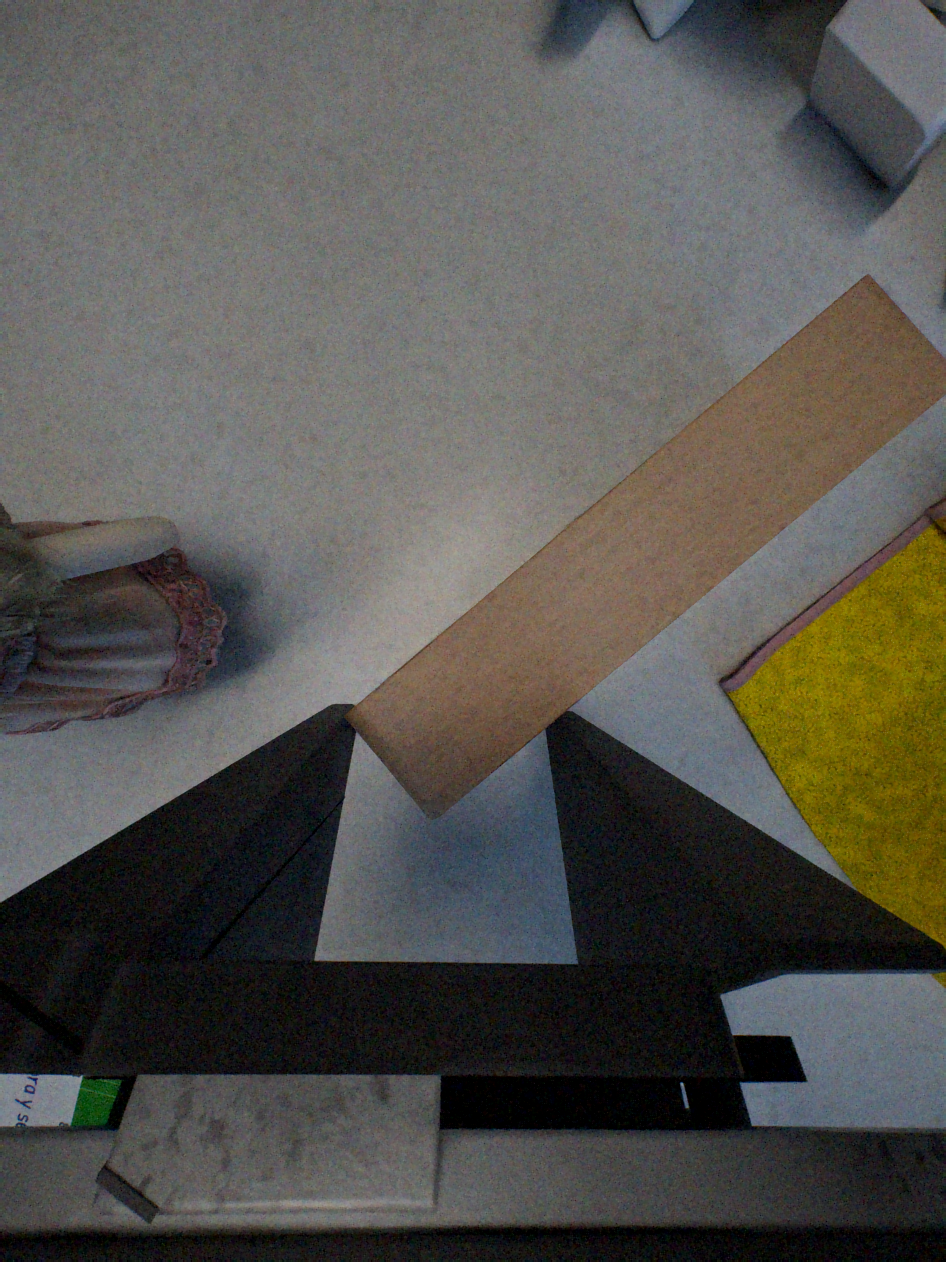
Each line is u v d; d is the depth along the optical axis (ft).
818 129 0.631
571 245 0.639
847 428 0.392
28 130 0.662
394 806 0.637
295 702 0.642
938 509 0.593
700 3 0.638
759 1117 0.618
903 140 0.535
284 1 0.654
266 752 0.315
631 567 0.396
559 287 0.638
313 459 0.645
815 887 0.186
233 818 0.222
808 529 0.625
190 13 0.658
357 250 0.647
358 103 0.649
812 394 0.393
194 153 0.655
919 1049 0.613
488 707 0.398
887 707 0.608
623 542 0.396
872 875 0.594
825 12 0.633
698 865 0.197
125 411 0.654
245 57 0.655
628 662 0.630
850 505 0.624
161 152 0.657
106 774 0.648
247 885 0.217
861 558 0.623
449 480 0.640
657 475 0.396
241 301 0.651
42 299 0.659
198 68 0.657
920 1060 0.613
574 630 0.397
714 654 0.627
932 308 0.624
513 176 0.642
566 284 0.638
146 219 0.656
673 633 0.629
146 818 0.221
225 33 0.656
